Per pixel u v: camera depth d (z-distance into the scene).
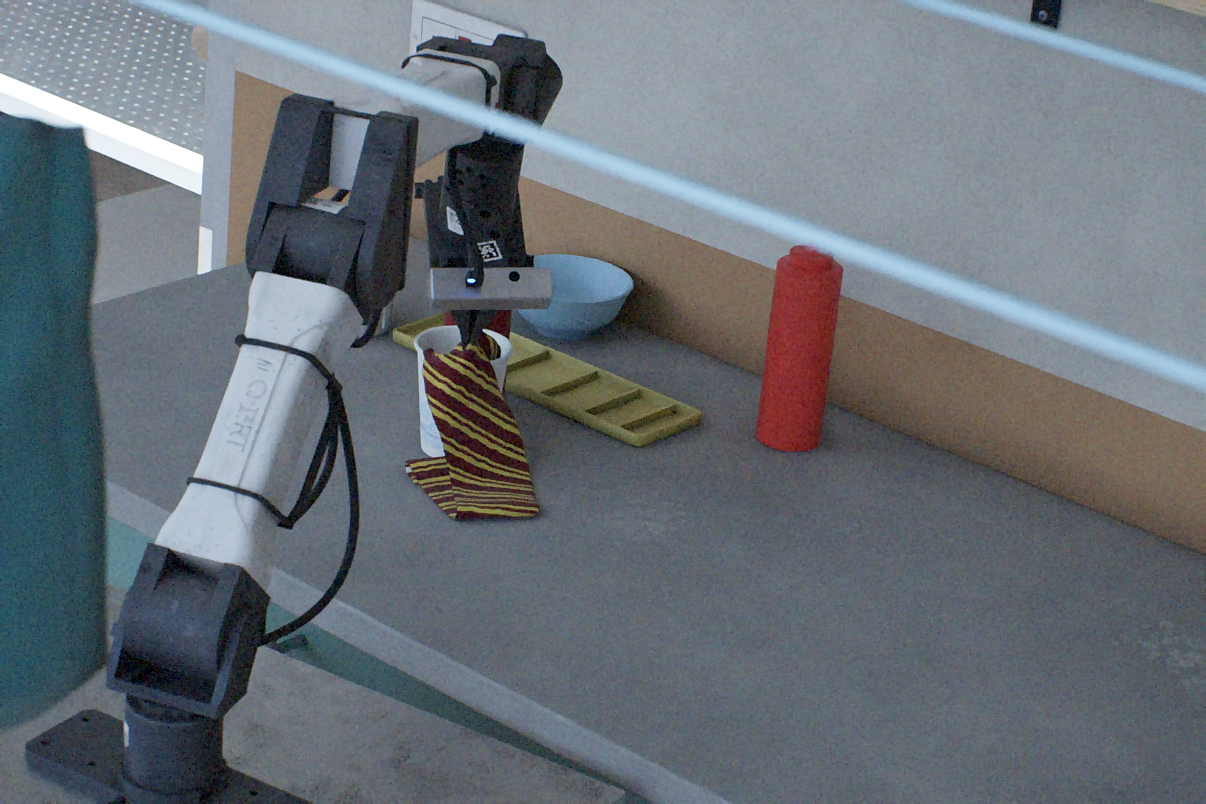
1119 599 2.123
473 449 2.205
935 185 2.300
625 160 0.554
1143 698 1.978
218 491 1.737
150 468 2.178
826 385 2.315
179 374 2.354
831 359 2.312
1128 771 1.879
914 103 2.293
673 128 2.471
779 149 2.398
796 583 2.098
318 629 2.082
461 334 2.172
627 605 2.040
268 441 1.747
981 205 2.274
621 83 2.498
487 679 1.920
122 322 2.448
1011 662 2.012
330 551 2.076
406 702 2.036
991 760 1.877
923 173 2.305
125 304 2.488
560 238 2.593
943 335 2.332
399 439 2.273
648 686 1.930
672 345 2.518
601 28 2.497
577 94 2.535
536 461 2.259
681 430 2.338
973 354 2.317
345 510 2.142
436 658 1.948
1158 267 2.178
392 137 1.784
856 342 2.395
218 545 1.723
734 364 2.492
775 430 2.318
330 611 2.011
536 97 2.024
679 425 2.333
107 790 1.745
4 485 0.750
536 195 2.600
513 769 1.832
